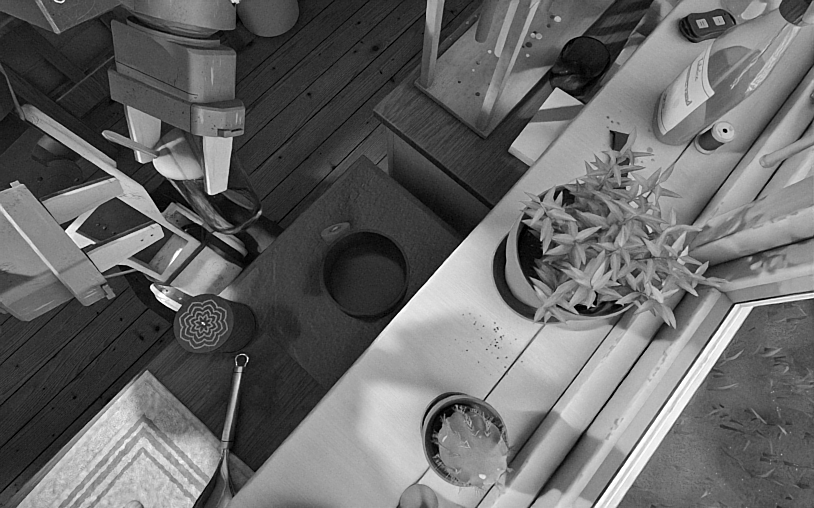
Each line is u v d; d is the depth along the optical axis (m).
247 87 1.640
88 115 1.598
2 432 1.326
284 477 0.425
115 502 0.622
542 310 0.308
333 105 1.628
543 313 0.306
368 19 1.727
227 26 0.309
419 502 0.395
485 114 0.661
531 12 0.464
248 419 0.657
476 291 0.475
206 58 0.304
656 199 0.276
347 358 0.681
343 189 0.751
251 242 1.315
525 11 0.463
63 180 0.631
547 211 0.311
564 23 0.761
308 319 0.695
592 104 0.536
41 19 0.218
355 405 0.443
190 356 0.678
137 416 0.650
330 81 1.653
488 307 0.471
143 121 0.368
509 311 0.470
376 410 0.442
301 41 1.696
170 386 0.666
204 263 0.817
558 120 0.701
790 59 0.558
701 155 0.522
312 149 1.582
